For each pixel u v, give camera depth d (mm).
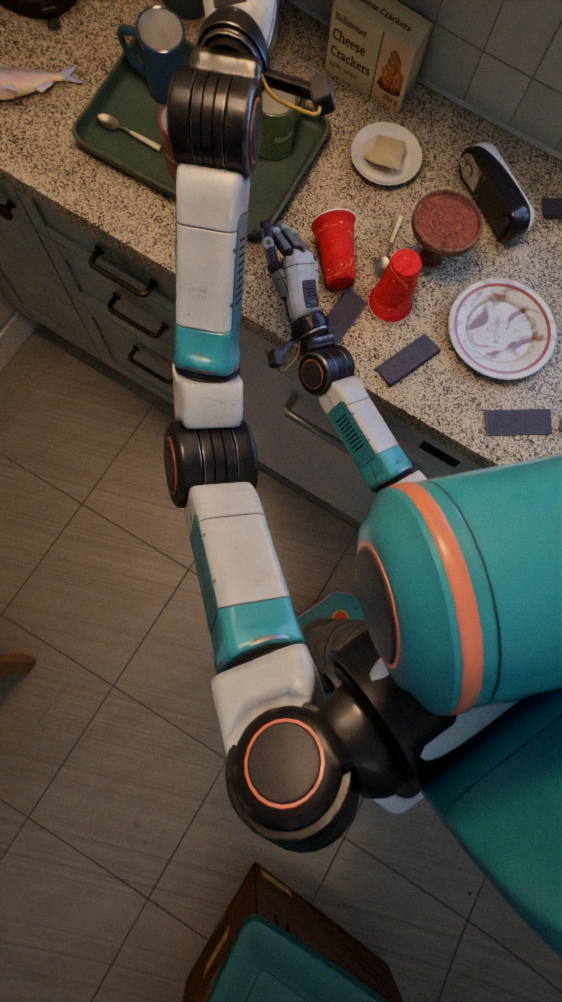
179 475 611
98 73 1107
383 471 890
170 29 1043
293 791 427
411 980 1608
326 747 444
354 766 438
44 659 1730
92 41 1120
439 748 444
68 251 1241
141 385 1946
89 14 1131
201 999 1330
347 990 1274
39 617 1757
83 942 1579
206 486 614
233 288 561
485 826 368
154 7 1017
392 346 1021
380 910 1638
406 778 505
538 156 1130
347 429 914
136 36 1024
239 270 568
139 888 1613
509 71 1062
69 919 1588
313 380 920
